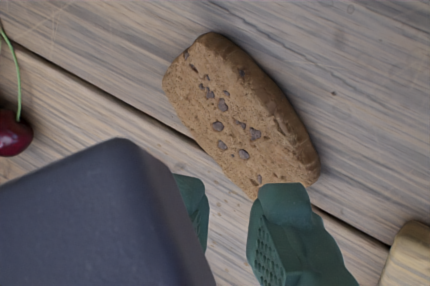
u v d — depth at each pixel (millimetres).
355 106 281
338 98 283
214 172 342
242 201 341
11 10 362
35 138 406
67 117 381
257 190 313
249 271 364
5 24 370
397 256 285
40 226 87
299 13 274
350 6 261
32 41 365
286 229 225
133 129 358
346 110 284
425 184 281
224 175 339
